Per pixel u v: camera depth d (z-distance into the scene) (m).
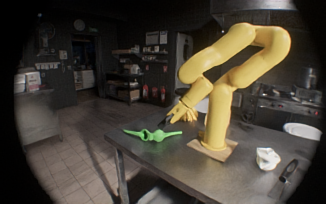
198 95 0.554
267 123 1.786
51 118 1.887
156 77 3.803
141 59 4.010
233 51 0.488
